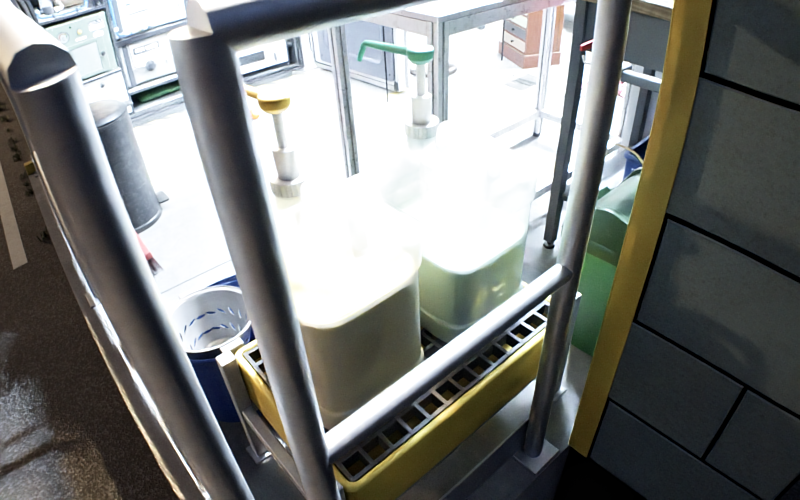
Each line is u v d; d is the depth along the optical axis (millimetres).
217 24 307
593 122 702
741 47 589
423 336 1099
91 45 2684
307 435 553
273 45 3492
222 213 382
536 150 2432
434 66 1288
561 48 3669
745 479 850
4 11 361
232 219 383
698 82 658
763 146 621
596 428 1122
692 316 821
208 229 2029
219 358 1043
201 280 1780
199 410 449
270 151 2552
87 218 314
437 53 1261
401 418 947
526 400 1334
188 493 1159
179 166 2472
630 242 853
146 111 3051
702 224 743
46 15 2543
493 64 3437
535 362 1110
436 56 1268
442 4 1307
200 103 329
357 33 3086
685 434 930
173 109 3084
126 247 342
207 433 466
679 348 870
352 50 3189
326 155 2492
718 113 654
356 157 1816
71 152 288
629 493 1132
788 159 600
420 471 961
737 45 592
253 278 417
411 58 917
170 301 1700
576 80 1462
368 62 3120
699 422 892
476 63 3468
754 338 742
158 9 2954
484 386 988
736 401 813
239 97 339
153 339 384
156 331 384
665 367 909
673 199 764
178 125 2875
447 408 953
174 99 3217
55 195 303
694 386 873
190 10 318
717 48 615
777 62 563
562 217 1984
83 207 309
